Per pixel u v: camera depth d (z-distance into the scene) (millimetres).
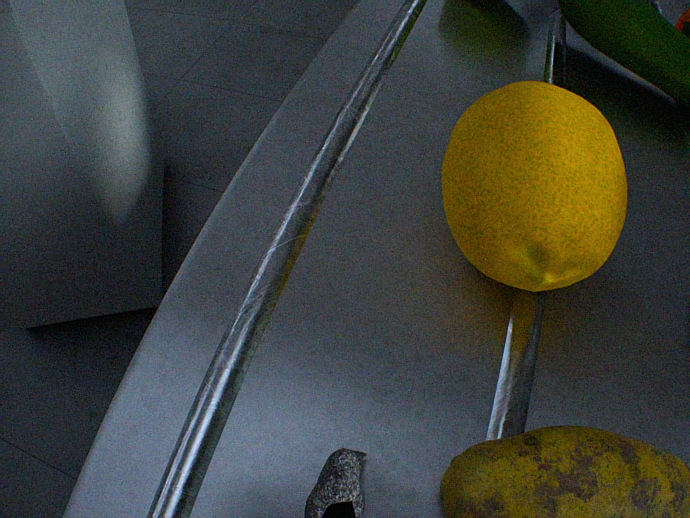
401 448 170
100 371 987
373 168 226
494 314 199
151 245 1023
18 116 500
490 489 137
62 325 1018
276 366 177
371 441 170
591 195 150
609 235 159
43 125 528
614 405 188
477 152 161
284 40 1579
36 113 508
